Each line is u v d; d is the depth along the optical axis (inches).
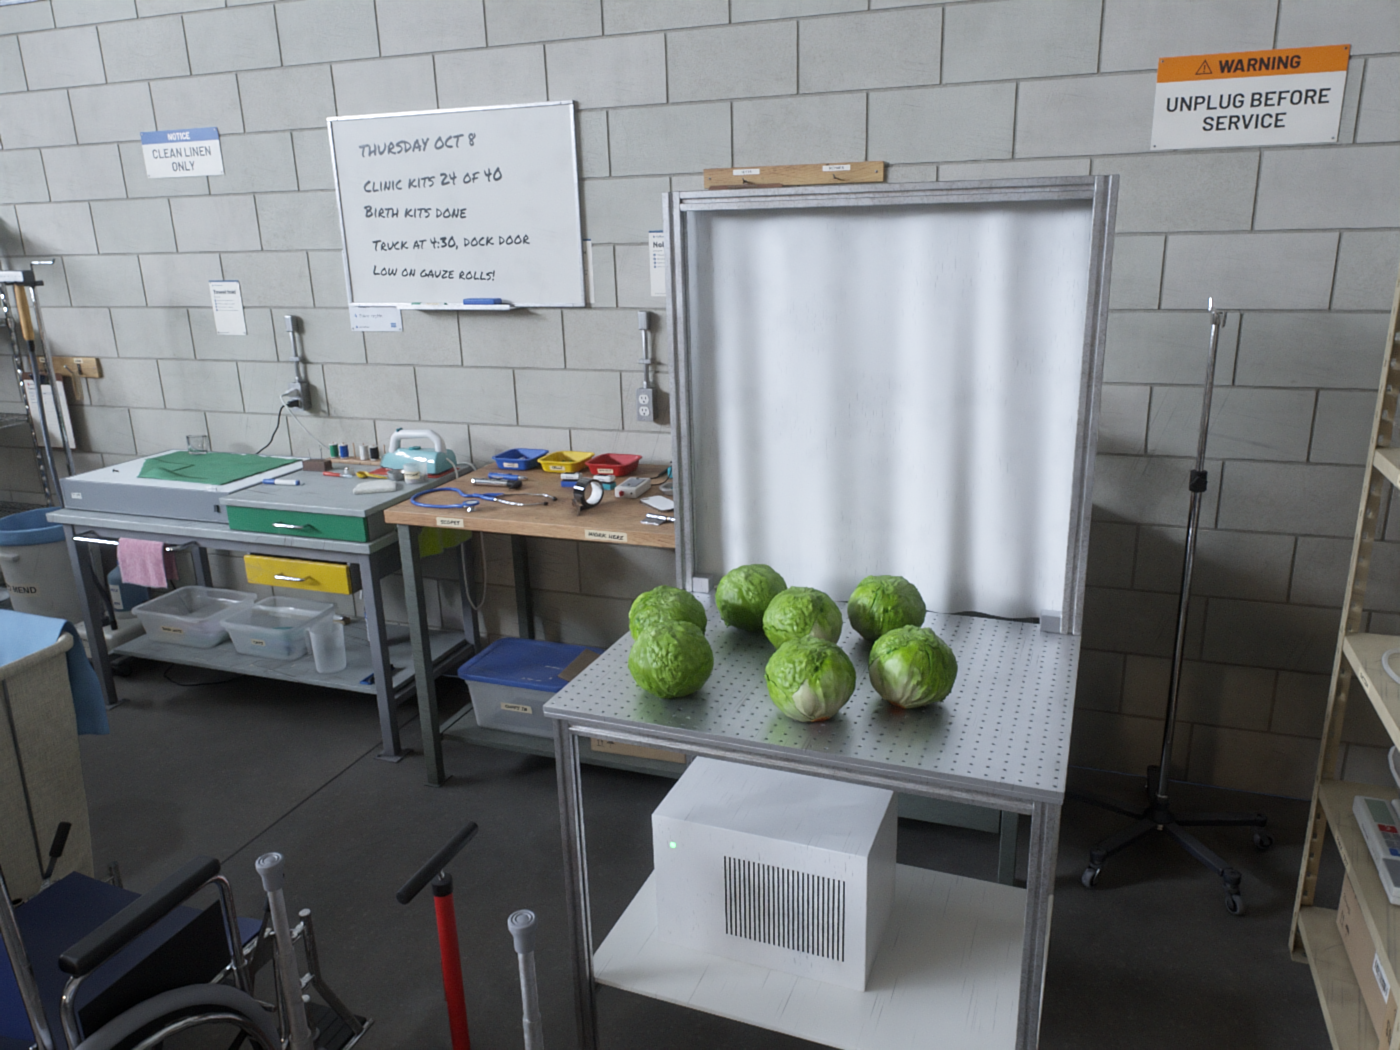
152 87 145.19
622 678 77.09
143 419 163.64
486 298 133.69
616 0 119.35
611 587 142.11
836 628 77.96
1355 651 81.88
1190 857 108.17
